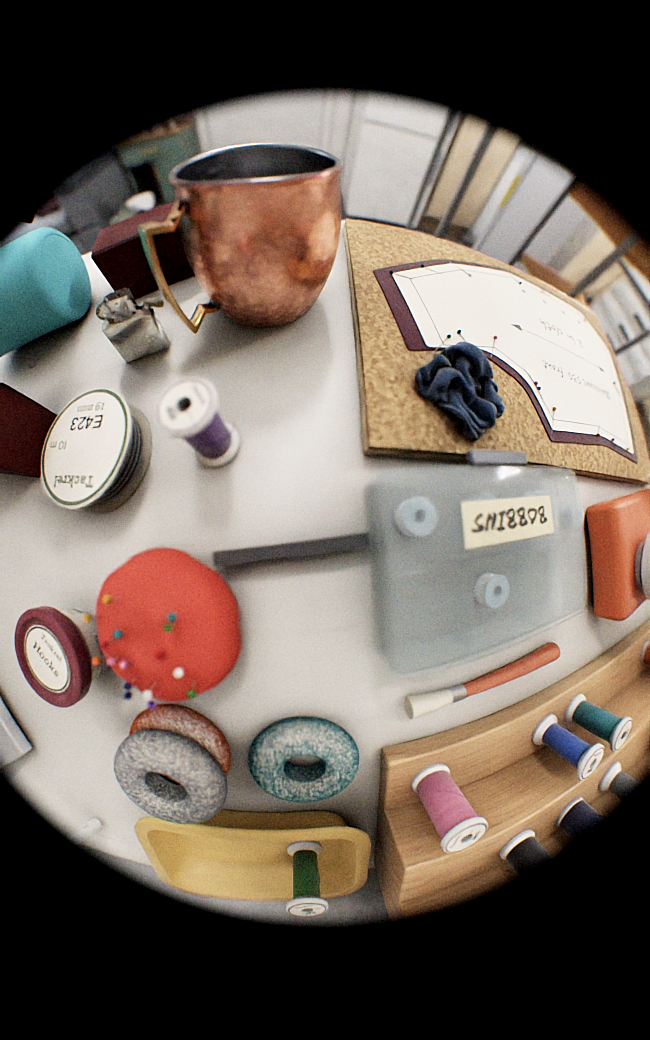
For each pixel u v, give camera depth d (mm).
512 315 160
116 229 94
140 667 78
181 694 84
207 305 120
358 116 539
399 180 853
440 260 162
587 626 144
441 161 683
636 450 167
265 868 86
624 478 159
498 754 108
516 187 556
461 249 173
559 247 636
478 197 871
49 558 111
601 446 156
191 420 86
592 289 1259
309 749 97
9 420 84
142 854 78
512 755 108
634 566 117
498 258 945
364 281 147
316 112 601
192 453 131
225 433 115
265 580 126
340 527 134
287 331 147
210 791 72
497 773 105
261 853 91
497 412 130
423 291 149
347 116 627
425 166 734
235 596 123
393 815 92
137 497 124
